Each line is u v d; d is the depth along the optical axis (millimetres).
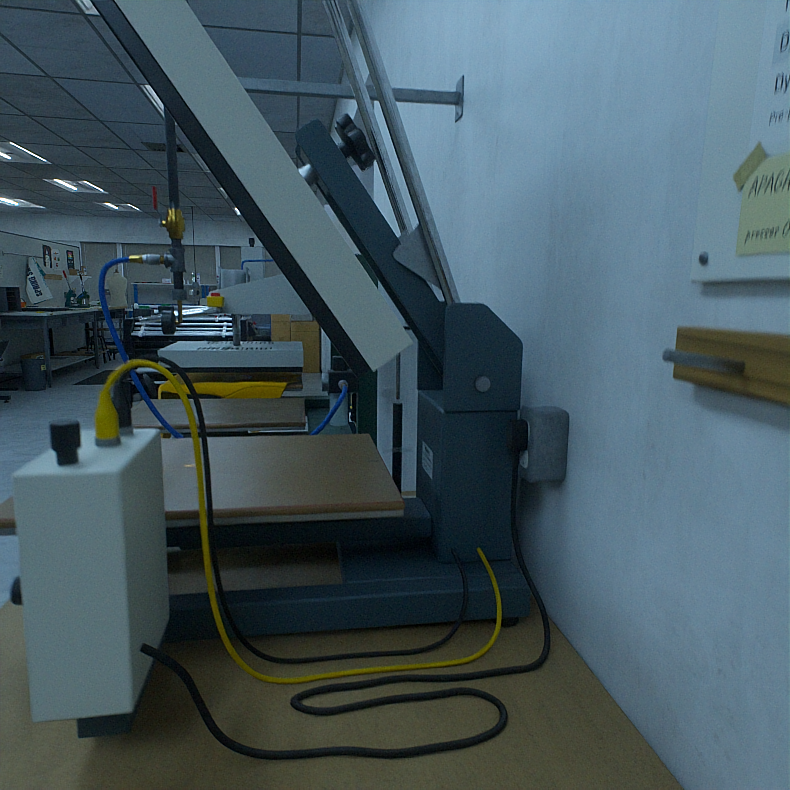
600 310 771
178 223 1341
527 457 872
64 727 689
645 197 672
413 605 866
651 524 669
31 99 5375
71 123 6117
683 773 626
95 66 4529
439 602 871
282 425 1684
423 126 1796
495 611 887
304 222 734
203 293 14307
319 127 864
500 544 961
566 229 865
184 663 803
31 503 534
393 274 914
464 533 948
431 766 635
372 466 979
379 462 1003
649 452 670
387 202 2503
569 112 853
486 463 935
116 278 11382
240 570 1067
